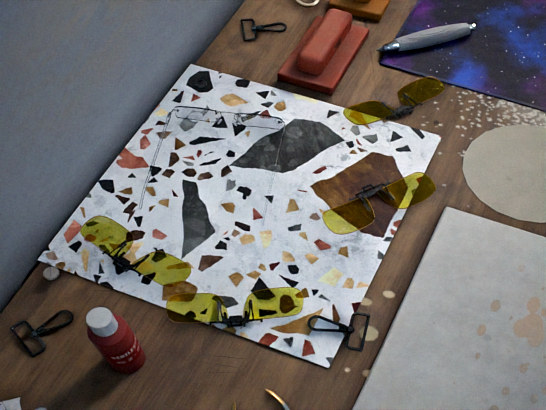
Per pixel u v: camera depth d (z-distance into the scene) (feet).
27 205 2.370
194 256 2.520
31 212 2.411
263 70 3.019
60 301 2.439
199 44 3.099
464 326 2.345
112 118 2.661
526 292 2.410
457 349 2.301
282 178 2.700
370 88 2.957
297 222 2.592
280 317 2.368
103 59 2.431
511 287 2.421
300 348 2.327
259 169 2.724
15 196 2.283
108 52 2.442
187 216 2.611
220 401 2.243
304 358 2.308
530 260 2.477
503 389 2.224
